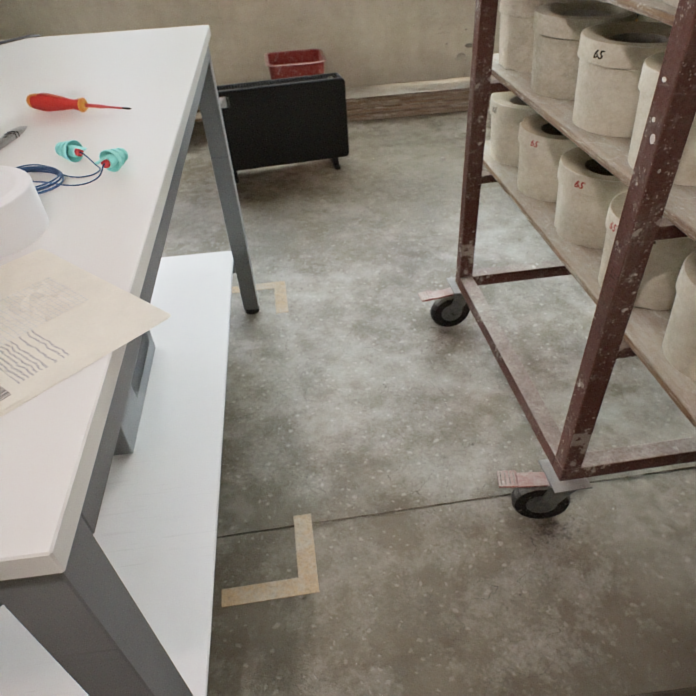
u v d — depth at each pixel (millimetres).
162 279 1812
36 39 1464
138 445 1290
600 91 1073
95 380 467
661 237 885
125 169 797
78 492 397
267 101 2735
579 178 1180
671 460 1264
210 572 1049
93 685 494
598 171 1285
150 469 1237
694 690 768
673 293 1054
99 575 440
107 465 482
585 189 1182
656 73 879
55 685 914
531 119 1431
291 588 1264
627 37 1112
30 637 974
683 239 972
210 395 1403
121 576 1051
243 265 1915
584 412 1117
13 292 571
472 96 1466
